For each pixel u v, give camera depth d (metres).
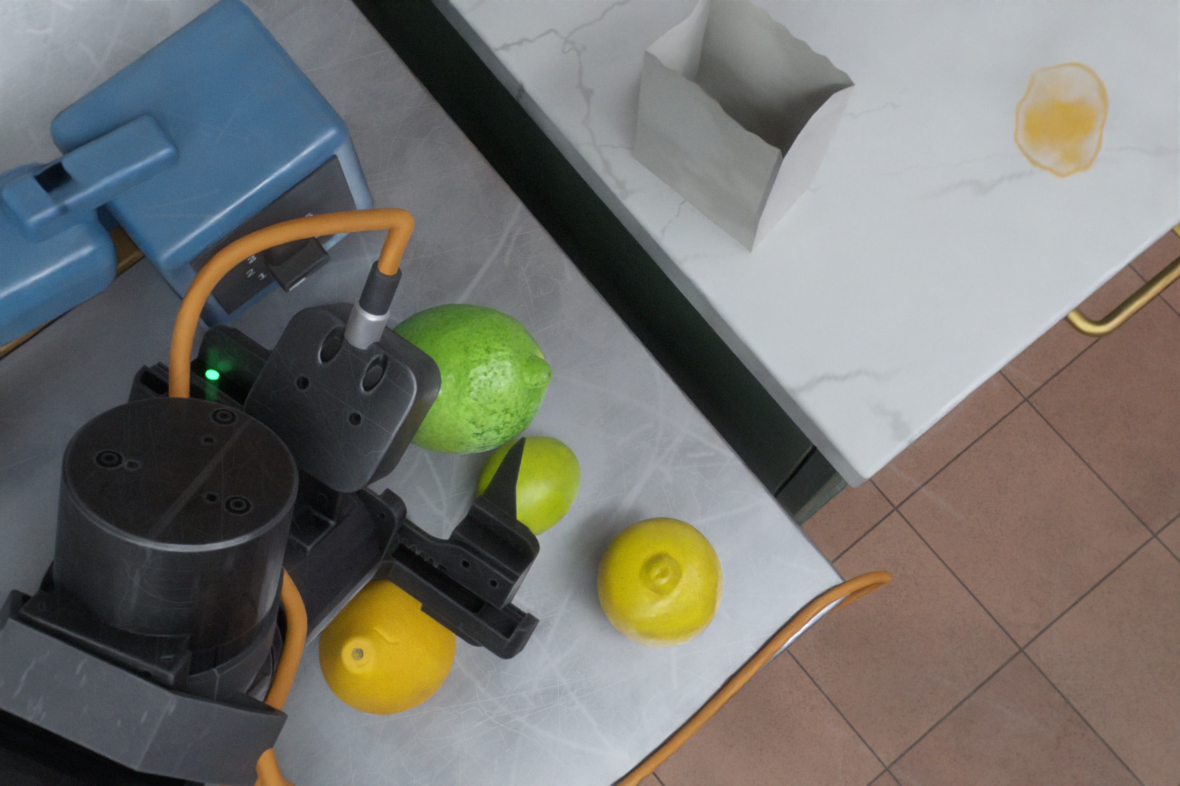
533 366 0.567
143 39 0.812
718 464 0.760
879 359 0.774
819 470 0.858
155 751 0.394
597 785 0.723
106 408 0.698
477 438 0.573
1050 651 1.632
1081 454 1.683
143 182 0.659
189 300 0.449
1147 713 1.618
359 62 0.810
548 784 0.723
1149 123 0.805
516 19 0.817
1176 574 1.653
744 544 0.750
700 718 0.724
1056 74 0.811
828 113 0.691
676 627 0.678
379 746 0.726
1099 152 0.801
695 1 0.820
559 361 0.772
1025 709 1.618
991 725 1.613
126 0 0.817
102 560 0.388
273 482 0.409
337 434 0.450
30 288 0.638
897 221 0.791
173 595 0.392
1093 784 1.601
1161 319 1.720
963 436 1.687
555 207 0.962
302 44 0.812
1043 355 1.710
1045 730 1.613
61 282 0.645
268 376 0.453
